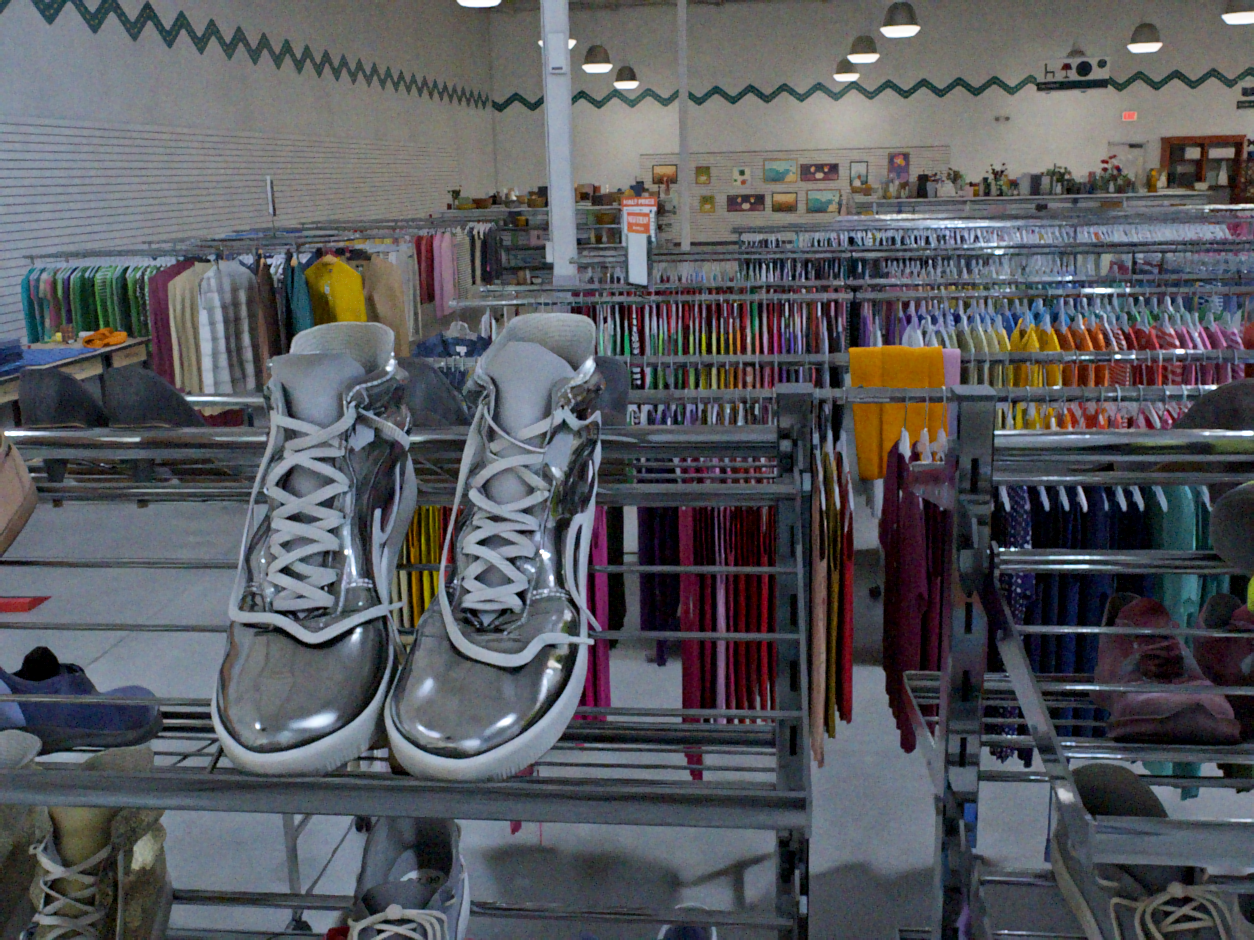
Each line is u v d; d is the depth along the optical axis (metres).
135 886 0.804
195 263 6.573
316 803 0.600
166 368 6.826
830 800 3.675
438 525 2.642
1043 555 0.756
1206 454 0.827
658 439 0.878
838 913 3.119
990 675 1.252
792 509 0.869
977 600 0.858
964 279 4.994
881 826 3.523
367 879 0.824
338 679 0.622
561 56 7.168
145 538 6.583
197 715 1.373
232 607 0.649
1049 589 2.497
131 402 1.041
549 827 3.566
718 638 0.686
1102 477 0.916
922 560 2.434
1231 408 0.937
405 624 2.657
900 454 2.706
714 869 3.330
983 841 3.431
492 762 0.587
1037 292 4.461
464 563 0.652
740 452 0.874
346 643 0.635
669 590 3.088
